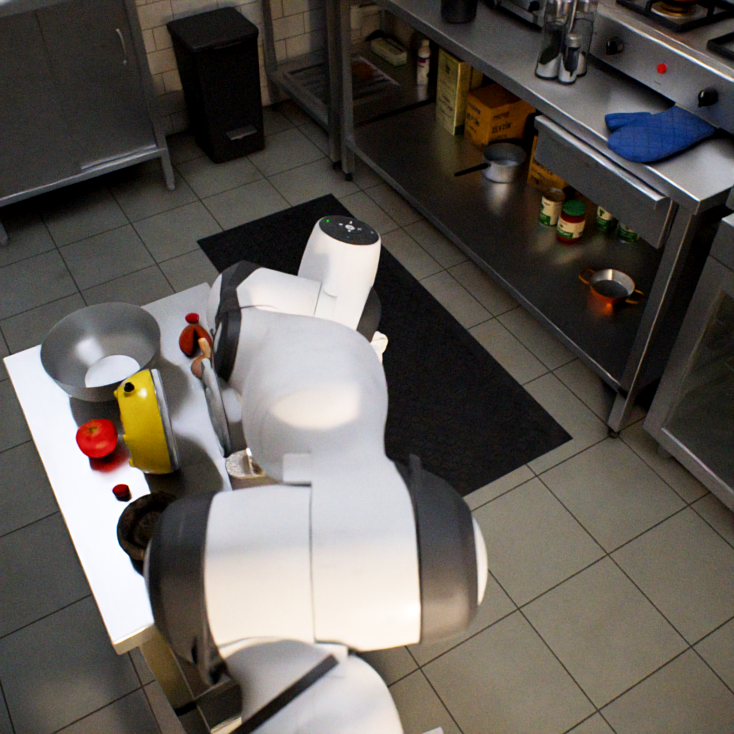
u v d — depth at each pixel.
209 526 0.486
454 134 3.152
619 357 2.310
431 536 0.477
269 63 3.582
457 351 2.639
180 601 0.471
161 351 1.428
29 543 2.188
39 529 2.218
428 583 0.469
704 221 1.914
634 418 2.431
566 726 1.815
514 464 2.322
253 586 0.467
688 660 1.910
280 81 3.553
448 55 2.983
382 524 0.481
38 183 3.024
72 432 1.305
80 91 2.904
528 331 2.703
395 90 3.439
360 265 0.860
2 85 2.729
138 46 2.880
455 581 0.472
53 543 2.186
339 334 0.593
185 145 3.579
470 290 2.854
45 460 1.267
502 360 2.614
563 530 2.170
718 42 1.885
